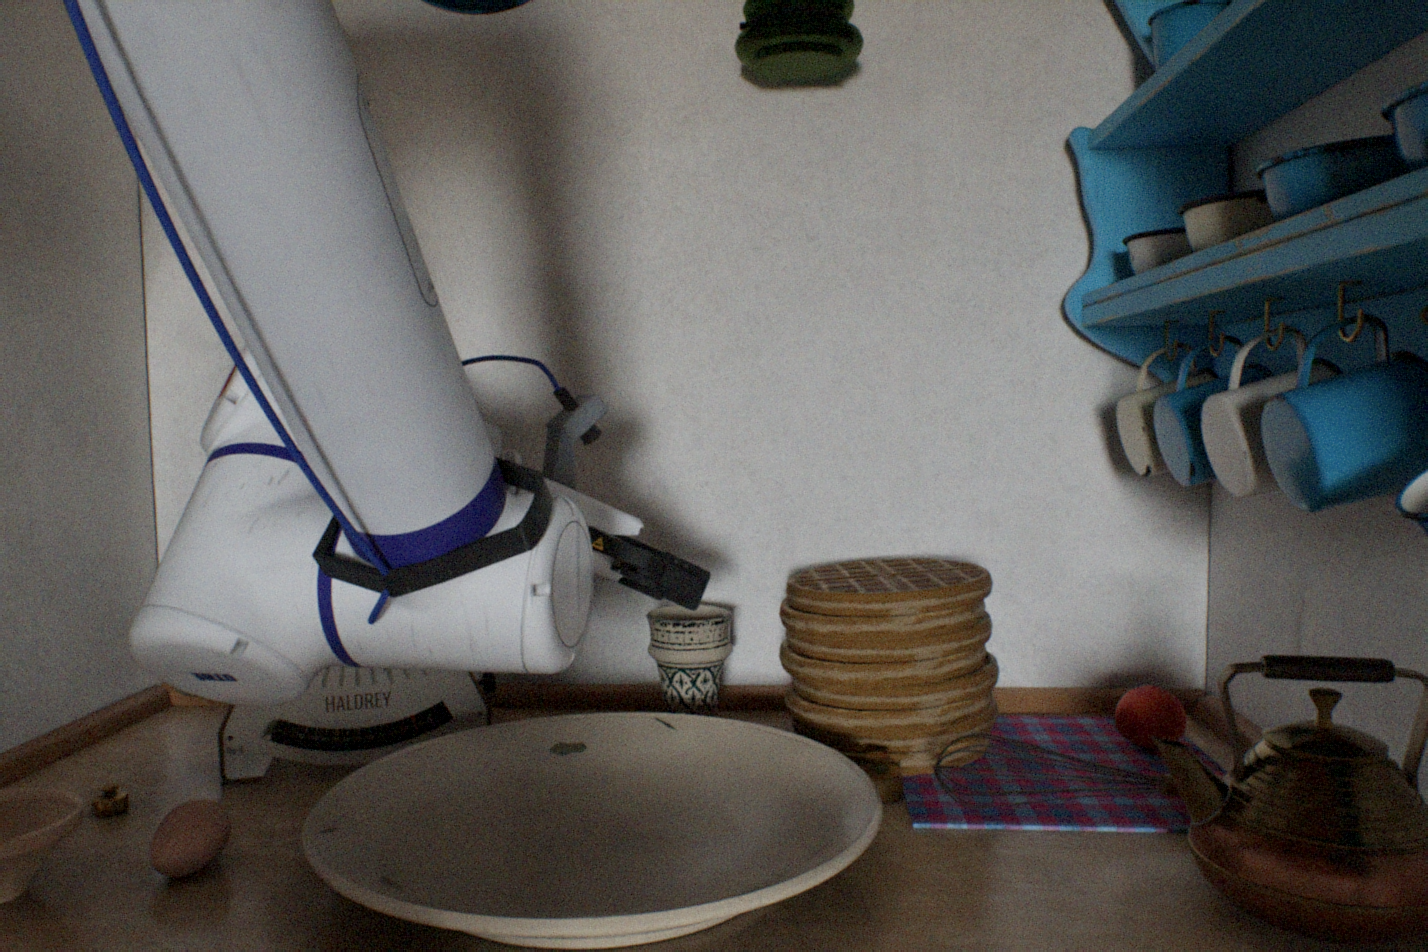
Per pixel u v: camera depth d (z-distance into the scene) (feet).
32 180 3.111
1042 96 3.373
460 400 1.705
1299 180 1.986
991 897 2.175
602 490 3.571
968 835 2.486
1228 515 3.278
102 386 3.421
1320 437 1.971
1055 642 3.491
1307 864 1.927
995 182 3.402
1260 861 1.976
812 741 2.699
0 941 2.046
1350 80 2.548
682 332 3.512
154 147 1.323
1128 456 3.139
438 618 1.877
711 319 3.501
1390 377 1.990
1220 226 2.419
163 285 3.635
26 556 3.075
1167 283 2.520
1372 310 2.360
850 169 3.431
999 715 3.428
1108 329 3.275
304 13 1.278
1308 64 2.429
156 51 1.217
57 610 3.202
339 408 1.569
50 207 3.185
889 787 2.689
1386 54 2.370
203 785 2.881
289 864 2.375
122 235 3.526
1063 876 2.266
